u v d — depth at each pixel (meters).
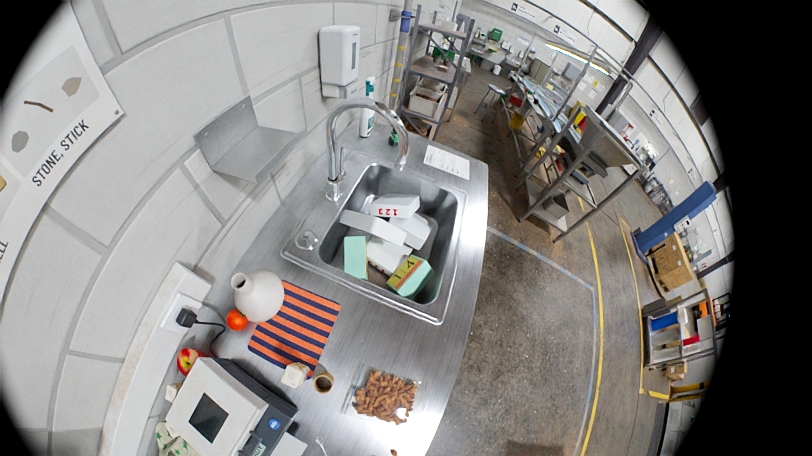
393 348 0.492
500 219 1.854
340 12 0.412
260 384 0.423
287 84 0.439
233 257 0.553
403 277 0.656
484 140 2.536
